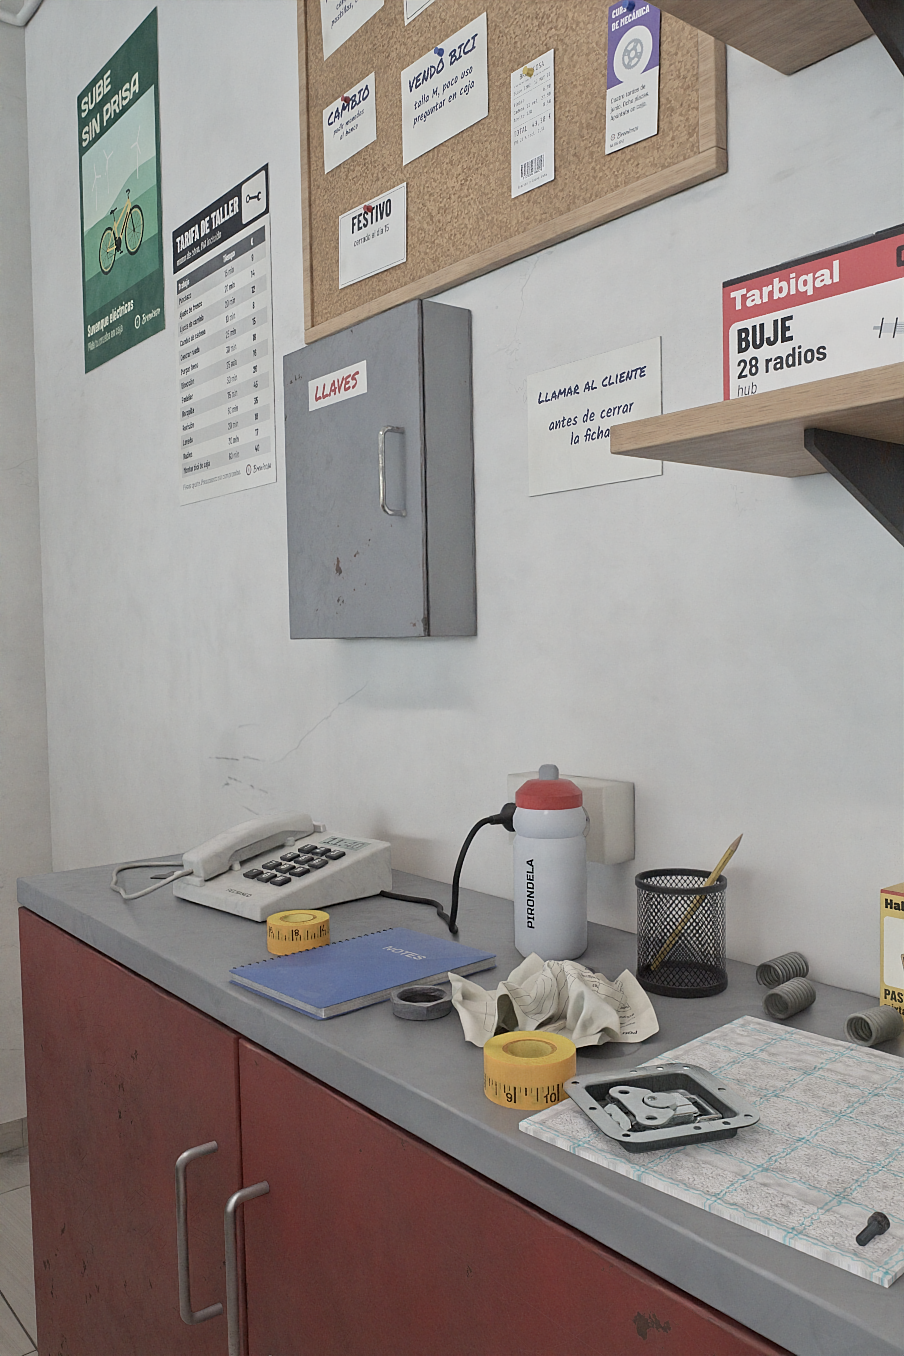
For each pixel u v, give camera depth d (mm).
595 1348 633
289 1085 907
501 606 1307
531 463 1250
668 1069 739
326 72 1530
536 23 1196
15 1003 2609
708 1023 882
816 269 745
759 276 779
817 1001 929
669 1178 624
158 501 2072
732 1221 583
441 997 937
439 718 1412
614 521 1158
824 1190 606
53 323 2488
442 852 1419
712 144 1012
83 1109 1313
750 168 1004
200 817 1987
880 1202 592
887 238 706
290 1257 919
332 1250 864
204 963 1074
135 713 2205
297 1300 913
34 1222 1495
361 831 1568
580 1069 794
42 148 2500
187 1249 1006
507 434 1285
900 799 916
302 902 1255
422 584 1291
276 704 1747
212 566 1905
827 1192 604
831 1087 744
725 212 1029
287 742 1725
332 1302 868
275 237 1687
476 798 1360
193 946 1135
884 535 917
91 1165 1300
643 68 1077
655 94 1067
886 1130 677
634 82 1087
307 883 1261
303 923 1099
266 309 1714
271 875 1287
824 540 962
